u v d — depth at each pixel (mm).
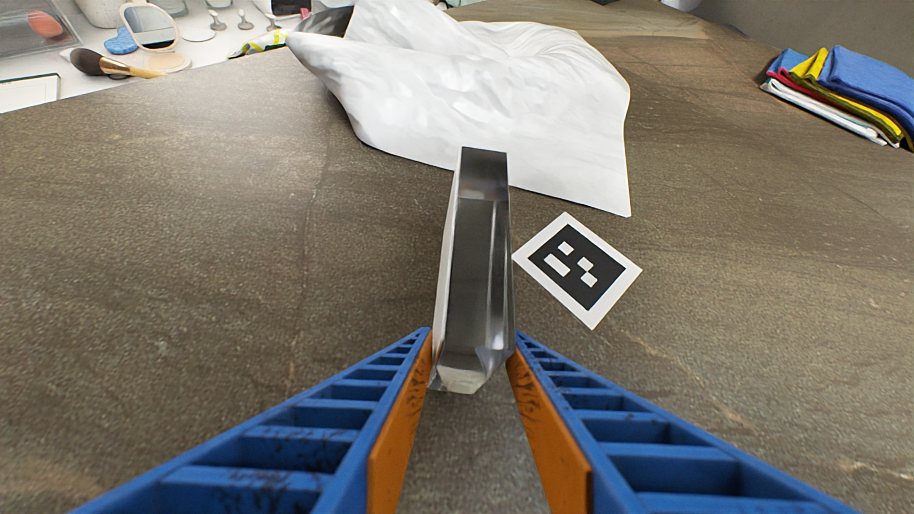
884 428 176
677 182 282
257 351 165
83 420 141
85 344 159
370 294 190
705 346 193
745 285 224
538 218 240
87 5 594
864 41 736
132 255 189
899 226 279
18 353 154
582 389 72
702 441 52
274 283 188
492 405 162
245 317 175
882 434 174
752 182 294
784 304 218
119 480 131
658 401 172
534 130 299
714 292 217
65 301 170
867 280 238
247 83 301
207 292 181
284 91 300
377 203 232
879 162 337
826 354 199
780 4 801
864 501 155
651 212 257
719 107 371
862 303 225
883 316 221
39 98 482
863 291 232
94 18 611
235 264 192
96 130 245
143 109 265
